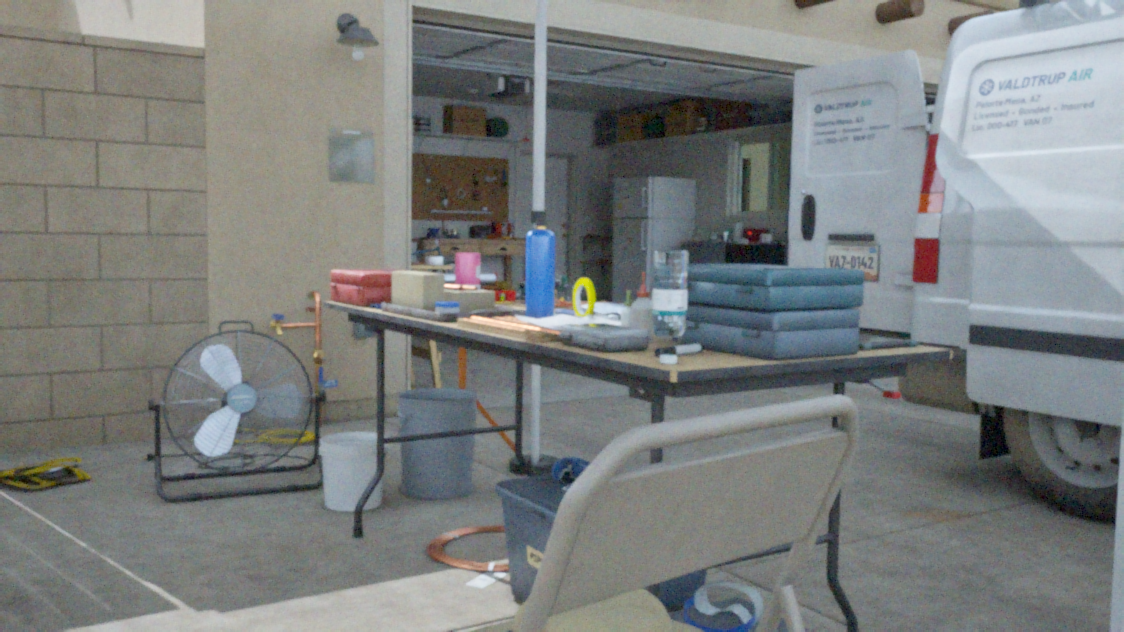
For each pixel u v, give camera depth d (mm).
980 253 3518
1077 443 3500
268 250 4737
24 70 4136
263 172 4696
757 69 6708
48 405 4280
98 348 4369
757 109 9813
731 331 1931
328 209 4881
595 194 13173
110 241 4362
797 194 4732
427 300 2638
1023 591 2735
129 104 4361
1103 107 3200
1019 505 3627
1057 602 2657
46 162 4205
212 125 4556
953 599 2663
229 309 4660
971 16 7153
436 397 3815
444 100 11888
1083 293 3207
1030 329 3360
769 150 10773
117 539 3060
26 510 3359
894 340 2113
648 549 933
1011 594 2710
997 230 3456
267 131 4692
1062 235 3257
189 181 4520
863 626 2466
